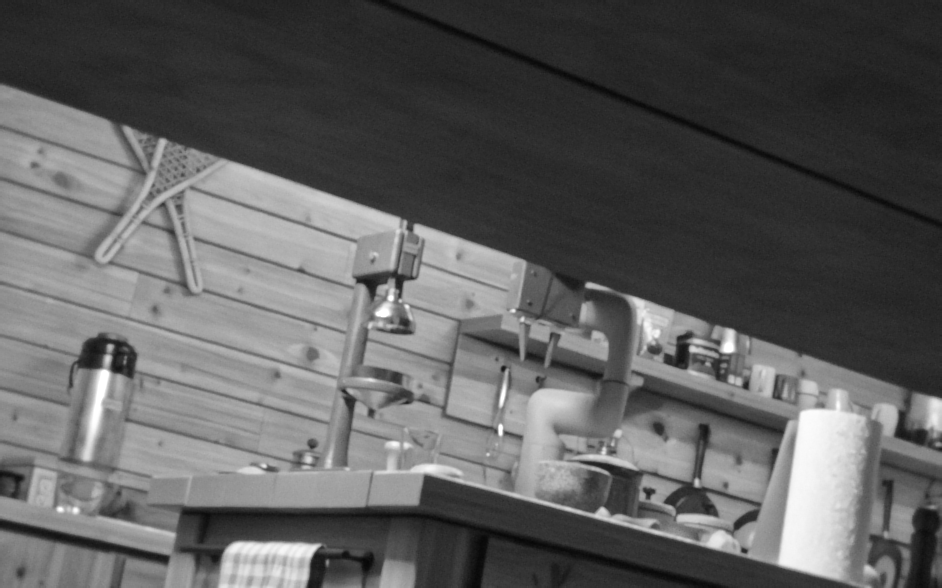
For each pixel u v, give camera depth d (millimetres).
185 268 5666
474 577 3106
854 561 3519
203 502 3531
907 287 782
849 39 545
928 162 633
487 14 573
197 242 5715
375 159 736
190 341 5678
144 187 5587
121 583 4897
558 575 3166
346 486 3161
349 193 788
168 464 5610
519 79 623
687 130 643
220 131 735
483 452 6188
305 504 3250
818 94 590
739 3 534
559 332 3735
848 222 711
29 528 4802
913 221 696
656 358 6343
